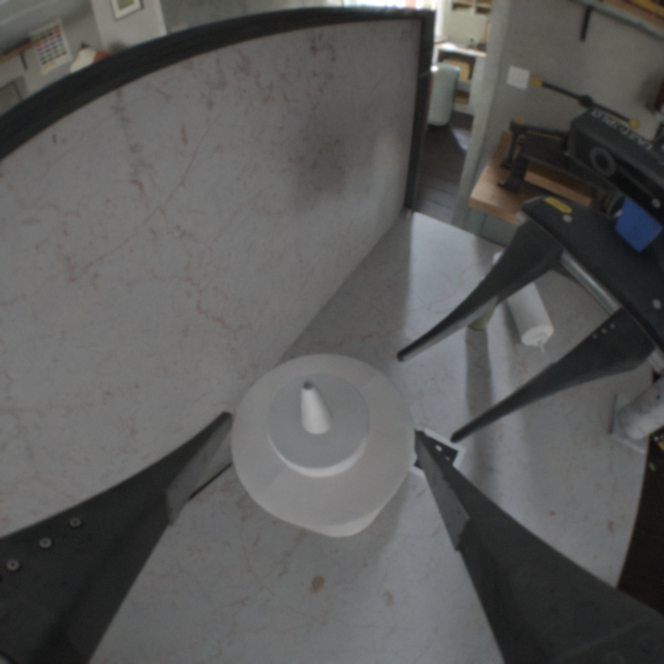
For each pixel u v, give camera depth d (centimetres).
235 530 53.2
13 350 22.0
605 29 62.0
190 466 9.6
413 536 52.0
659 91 62.6
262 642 41.3
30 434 25.9
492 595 5.8
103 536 5.4
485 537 7.2
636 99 74.4
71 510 5.8
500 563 6.1
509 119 116.0
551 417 62.8
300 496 12.7
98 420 34.9
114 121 21.9
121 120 22.4
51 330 25.4
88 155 21.5
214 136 32.5
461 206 163.7
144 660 36.6
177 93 25.5
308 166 50.5
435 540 51.3
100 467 37.5
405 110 70.0
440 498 10.3
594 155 14.0
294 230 56.2
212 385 55.1
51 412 28.0
